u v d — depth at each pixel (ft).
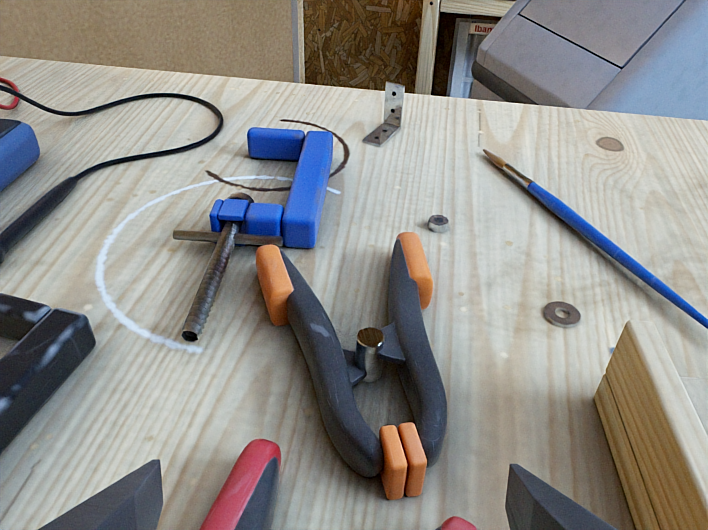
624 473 0.803
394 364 0.970
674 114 2.934
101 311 1.044
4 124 1.342
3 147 1.296
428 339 1.016
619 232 1.275
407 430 0.780
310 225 1.155
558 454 0.850
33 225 1.208
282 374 0.947
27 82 1.777
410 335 0.919
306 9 5.662
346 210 1.308
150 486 0.370
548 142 1.583
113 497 0.335
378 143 1.536
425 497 0.793
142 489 0.355
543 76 3.137
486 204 1.343
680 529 0.659
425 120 1.662
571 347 1.012
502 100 3.460
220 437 0.855
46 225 1.232
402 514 0.774
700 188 1.425
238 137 1.552
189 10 3.906
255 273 1.135
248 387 0.925
